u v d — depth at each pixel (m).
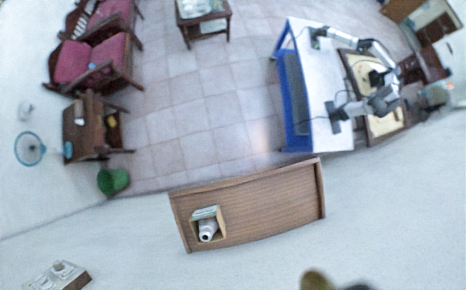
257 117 1.403
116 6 0.987
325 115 0.783
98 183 1.125
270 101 1.408
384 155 0.570
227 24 1.138
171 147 1.393
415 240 0.088
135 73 1.420
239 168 1.388
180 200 0.329
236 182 0.320
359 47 0.548
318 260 0.195
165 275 0.236
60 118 0.805
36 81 0.476
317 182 0.327
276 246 0.282
